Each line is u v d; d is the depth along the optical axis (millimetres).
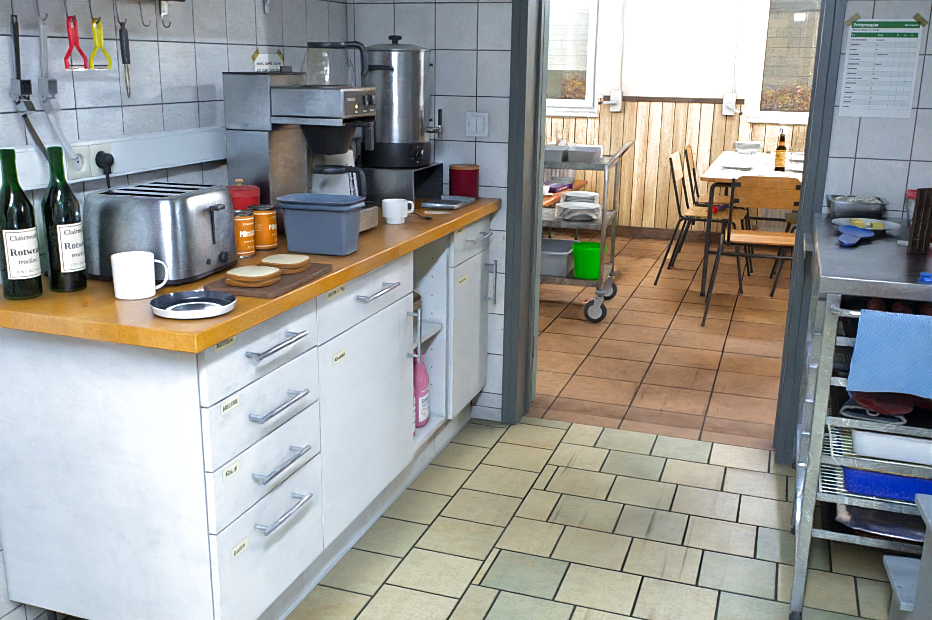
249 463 1957
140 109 2378
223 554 1895
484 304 3435
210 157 2600
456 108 3345
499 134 3316
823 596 2445
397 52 3007
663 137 7209
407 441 2824
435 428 3115
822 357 2146
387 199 2843
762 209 7004
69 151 2040
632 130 7275
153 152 2365
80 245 1935
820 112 2938
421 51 3045
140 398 1839
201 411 1798
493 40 3240
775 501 2975
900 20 2808
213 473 1831
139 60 2356
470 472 3152
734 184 4757
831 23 2865
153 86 2417
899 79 2848
